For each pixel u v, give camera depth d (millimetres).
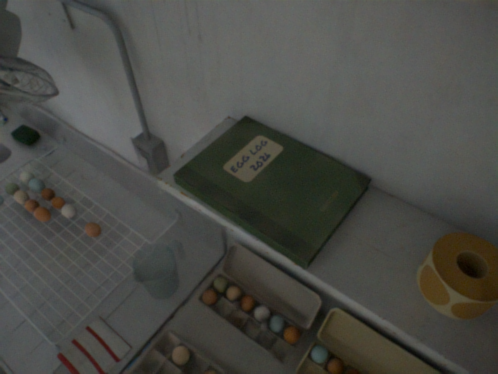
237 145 656
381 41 459
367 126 554
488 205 512
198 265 1151
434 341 460
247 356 979
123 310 1062
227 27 598
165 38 711
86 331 1011
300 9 499
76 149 1423
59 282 1119
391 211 588
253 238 560
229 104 720
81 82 1064
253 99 669
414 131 511
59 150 1482
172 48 717
